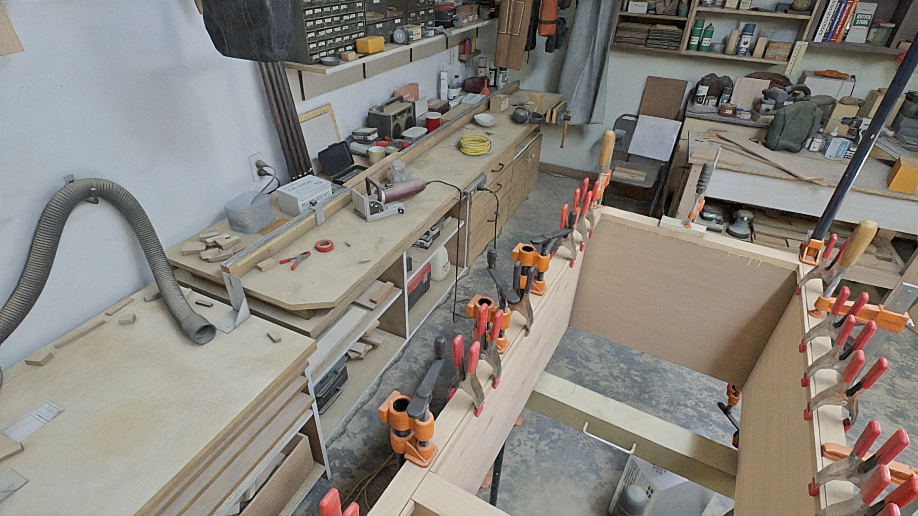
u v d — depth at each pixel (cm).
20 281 132.4
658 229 136.3
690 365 152.9
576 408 139.5
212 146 180.8
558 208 395.9
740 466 122.1
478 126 287.6
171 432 118.8
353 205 202.6
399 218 194.5
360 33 218.6
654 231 137.2
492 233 327.6
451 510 66.8
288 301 148.6
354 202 194.4
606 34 344.6
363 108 261.6
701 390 237.7
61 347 141.4
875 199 247.4
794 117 275.0
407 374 240.5
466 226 281.8
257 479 175.0
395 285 227.6
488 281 308.2
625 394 234.1
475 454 103.8
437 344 68.4
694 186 278.1
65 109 133.8
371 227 187.8
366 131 243.5
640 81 383.4
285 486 169.8
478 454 106.4
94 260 152.1
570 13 380.5
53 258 136.3
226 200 193.5
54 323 146.1
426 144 254.5
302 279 158.2
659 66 372.3
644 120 346.8
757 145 286.0
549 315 131.9
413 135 255.2
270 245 166.5
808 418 82.9
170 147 165.5
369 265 166.2
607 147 133.1
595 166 434.4
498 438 120.7
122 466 110.8
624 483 170.6
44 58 126.3
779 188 262.1
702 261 134.6
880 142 273.6
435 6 279.8
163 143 162.8
